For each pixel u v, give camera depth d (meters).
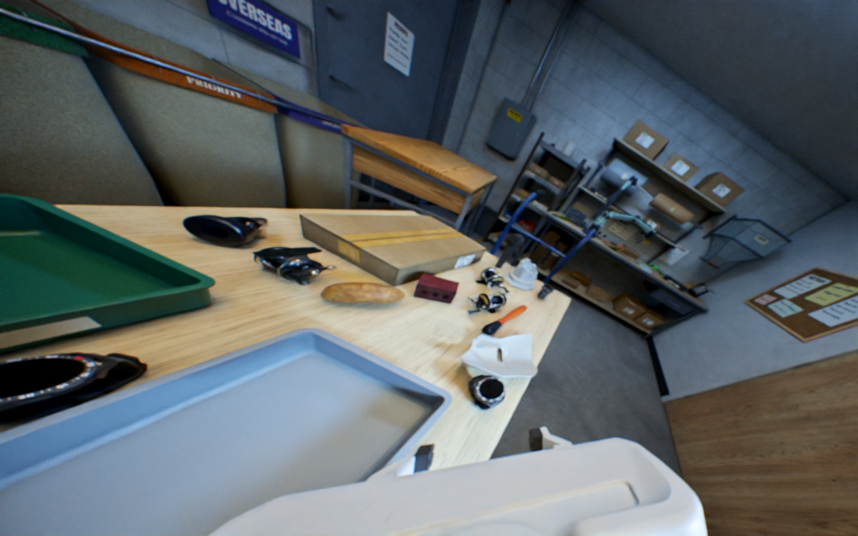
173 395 0.183
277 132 1.078
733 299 2.117
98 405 0.150
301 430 0.217
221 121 0.878
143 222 0.299
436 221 0.627
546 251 2.365
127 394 0.159
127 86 0.711
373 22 1.325
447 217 2.744
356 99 1.532
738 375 1.519
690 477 1.285
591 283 3.056
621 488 0.101
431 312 0.424
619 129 2.009
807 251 1.865
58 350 0.186
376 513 0.086
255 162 1.036
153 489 0.159
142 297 0.204
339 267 0.401
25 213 0.225
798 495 0.932
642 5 1.370
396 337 0.347
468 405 0.318
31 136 0.646
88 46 0.640
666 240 2.255
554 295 0.757
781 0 0.976
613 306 2.714
